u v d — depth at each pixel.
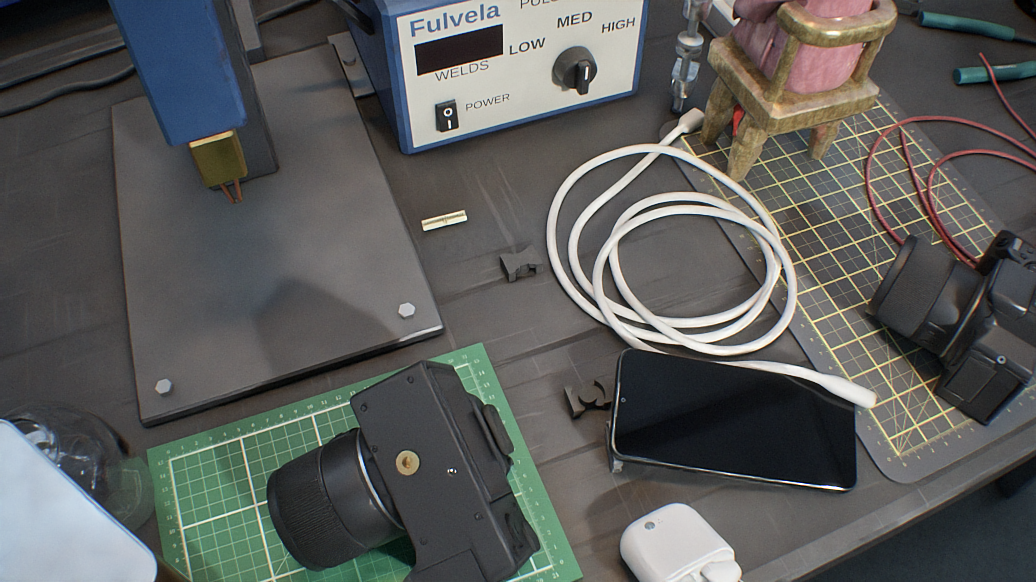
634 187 0.654
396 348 0.566
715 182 0.653
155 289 0.584
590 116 0.704
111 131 0.704
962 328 0.501
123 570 0.266
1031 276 0.482
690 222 0.632
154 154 0.669
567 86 0.651
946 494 0.494
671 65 0.746
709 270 0.604
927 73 0.747
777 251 0.598
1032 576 1.304
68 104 0.730
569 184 0.648
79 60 0.763
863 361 0.552
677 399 0.511
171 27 0.387
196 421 0.532
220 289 0.584
